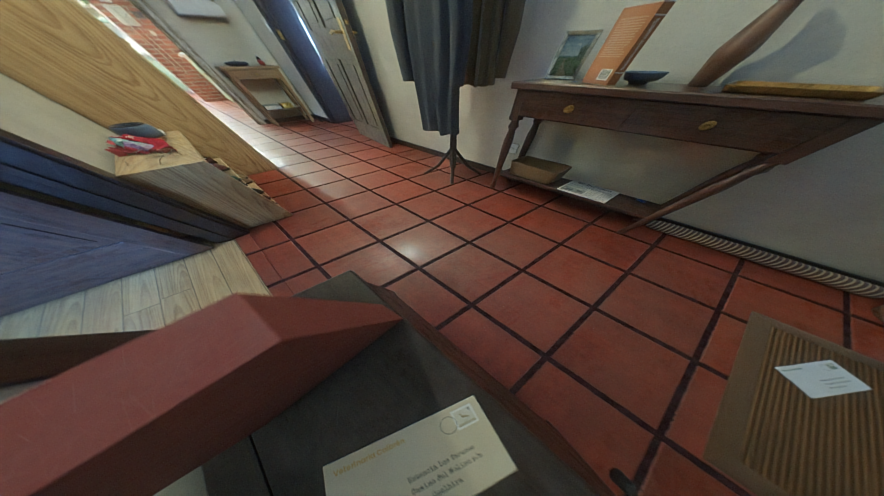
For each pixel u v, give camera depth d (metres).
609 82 0.650
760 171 0.591
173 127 1.197
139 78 1.001
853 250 0.771
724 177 0.777
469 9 0.616
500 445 0.248
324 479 0.229
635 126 0.679
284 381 0.163
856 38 0.485
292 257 0.973
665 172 0.935
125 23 2.915
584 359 0.646
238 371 0.096
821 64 0.534
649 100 0.614
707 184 0.827
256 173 1.654
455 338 0.694
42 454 0.073
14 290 0.706
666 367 0.629
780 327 0.714
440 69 0.822
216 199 0.920
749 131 0.543
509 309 0.772
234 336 0.104
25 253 0.651
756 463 0.479
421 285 0.853
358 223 1.166
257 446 0.249
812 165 0.671
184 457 0.142
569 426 0.530
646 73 0.634
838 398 0.568
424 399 0.282
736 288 0.839
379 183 1.525
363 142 2.231
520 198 1.368
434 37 0.747
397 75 1.441
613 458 0.488
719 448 0.496
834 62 0.522
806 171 0.689
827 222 0.754
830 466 0.475
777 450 0.494
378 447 0.247
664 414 0.549
